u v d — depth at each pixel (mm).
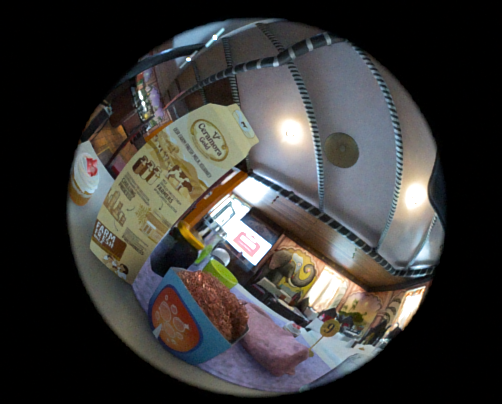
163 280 71
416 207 379
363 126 585
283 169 1900
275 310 2298
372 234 1239
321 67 356
